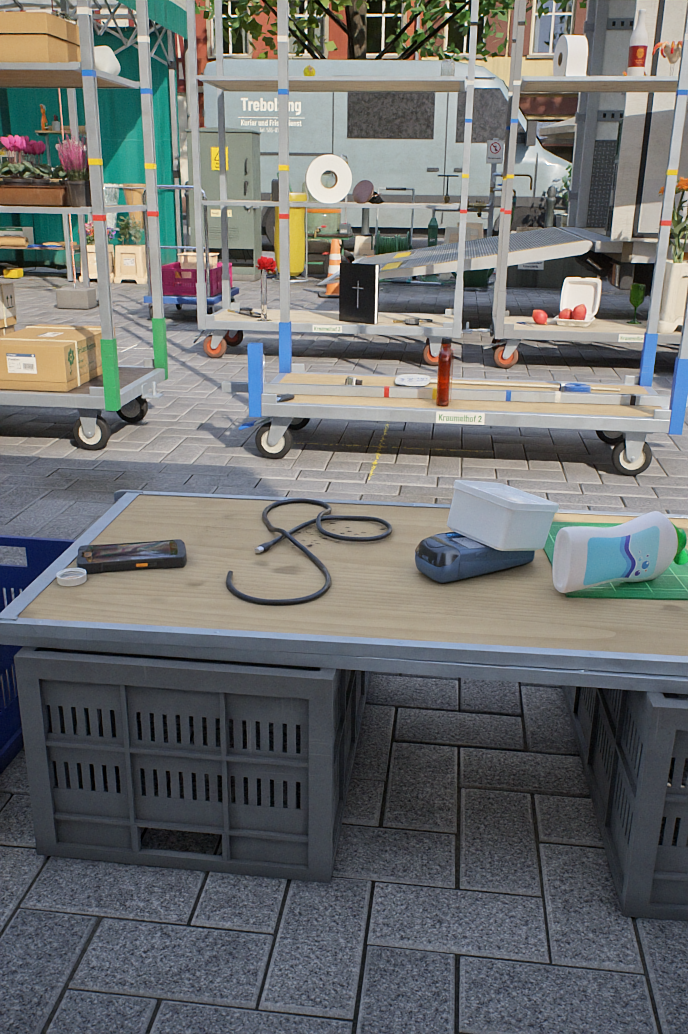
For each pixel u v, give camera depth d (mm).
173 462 3054
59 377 3075
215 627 1161
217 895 1189
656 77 4174
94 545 1376
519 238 6419
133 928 1134
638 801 1110
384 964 1087
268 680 1121
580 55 4309
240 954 1098
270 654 1140
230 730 1548
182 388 4171
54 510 2584
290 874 1214
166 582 1291
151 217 3337
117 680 1147
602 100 6822
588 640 1140
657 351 5336
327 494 2756
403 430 3521
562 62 4370
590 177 6990
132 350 5117
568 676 1100
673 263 4514
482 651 1107
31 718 1182
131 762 1192
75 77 2942
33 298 7381
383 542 1448
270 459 3103
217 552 1400
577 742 1520
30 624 1158
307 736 1150
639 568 1277
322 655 1131
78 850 1244
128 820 1222
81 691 1168
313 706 1125
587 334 4572
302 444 3288
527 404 3012
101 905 1171
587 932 1139
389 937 1126
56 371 3069
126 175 9127
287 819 1195
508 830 1317
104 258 2881
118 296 7600
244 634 1138
